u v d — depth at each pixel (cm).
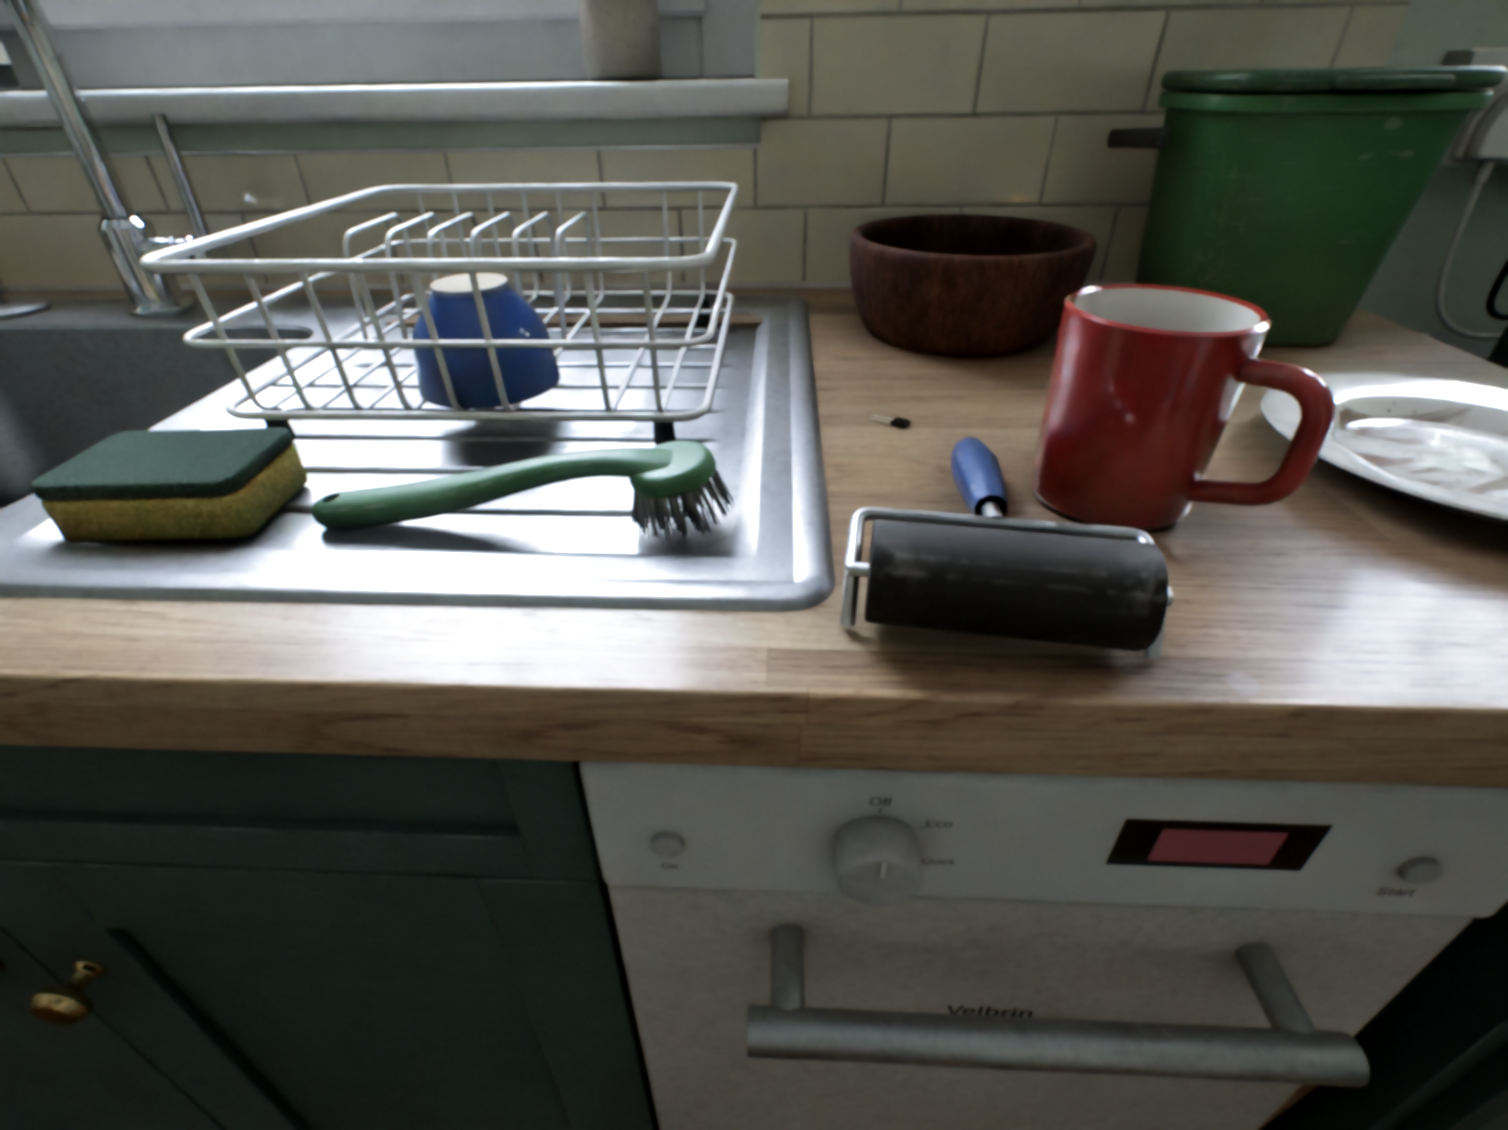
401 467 41.3
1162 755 26.4
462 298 40.9
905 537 25.9
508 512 37.1
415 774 36.3
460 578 31.2
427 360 41.6
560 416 41.4
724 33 73.9
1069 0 60.3
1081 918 37.5
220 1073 57.5
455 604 30.2
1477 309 73.3
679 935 40.4
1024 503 36.6
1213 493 32.3
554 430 46.0
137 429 70.5
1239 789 30.8
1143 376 29.9
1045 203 68.9
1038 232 61.1
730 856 35.2
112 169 62.7
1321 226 50.6
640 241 61.8
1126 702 25.1
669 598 29.8
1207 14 60.4
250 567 32.3
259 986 50.3
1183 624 28.5
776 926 39.4
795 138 66.9
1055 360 33.7
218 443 36.9
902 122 65.8
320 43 76.1
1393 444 40.5
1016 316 52.1
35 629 29.3
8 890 43.1
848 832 32.8
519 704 26.5
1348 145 47.6
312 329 63.4
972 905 37.3
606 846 35.3
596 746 27.6
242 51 76.8
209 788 37.8
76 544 34.6
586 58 67.2
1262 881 34.3
